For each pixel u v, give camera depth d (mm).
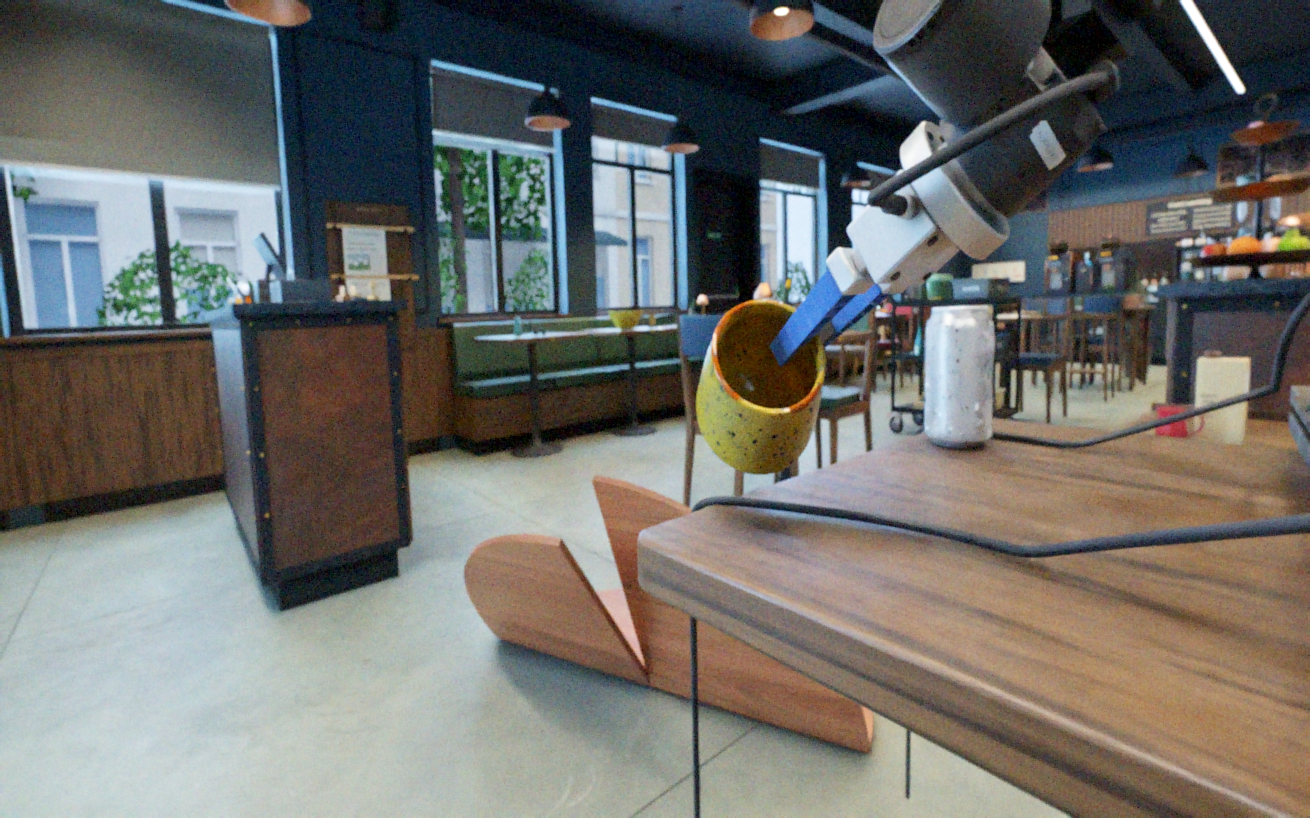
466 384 4695
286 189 4098
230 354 2520
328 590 2341
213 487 3892
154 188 3745
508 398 4750
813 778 1356
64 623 2222
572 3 5207
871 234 343
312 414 2252
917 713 267
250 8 2813
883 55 289
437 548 2806
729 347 445
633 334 4922
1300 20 6125
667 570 397
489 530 3020
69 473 3452
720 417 398
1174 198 8750
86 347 3468
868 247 345
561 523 3085
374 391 2393
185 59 3752
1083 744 218
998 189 304
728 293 7319
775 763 1406
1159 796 202
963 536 383
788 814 1262
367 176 4412
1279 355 496
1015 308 10508
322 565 2294
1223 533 261
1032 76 282
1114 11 289
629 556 1482
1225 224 8368
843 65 6553
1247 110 7658
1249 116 7649
